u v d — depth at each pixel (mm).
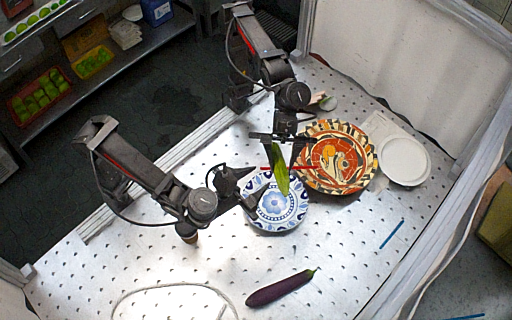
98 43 2565
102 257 1128
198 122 2456
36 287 1062
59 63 2474
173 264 1123
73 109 2530
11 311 853
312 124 1314
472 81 1069
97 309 1039
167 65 2728
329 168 1247
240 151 1331
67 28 1895
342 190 1184
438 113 1264
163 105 2532
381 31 1232
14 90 2356
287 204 1213
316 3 1375
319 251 1144
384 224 1186
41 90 2256
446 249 653
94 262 1118
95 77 2386
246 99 1366
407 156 1303
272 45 965
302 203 1208
